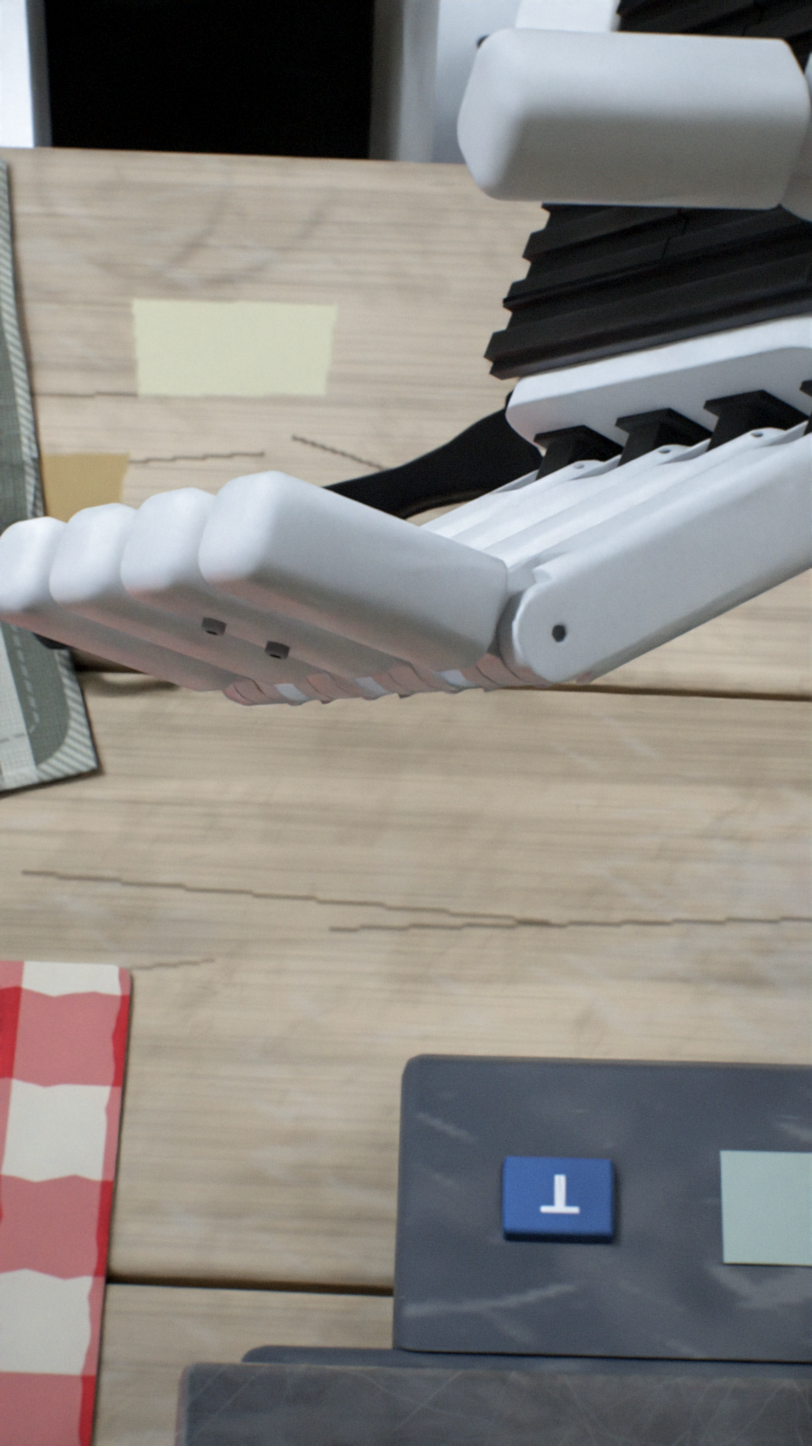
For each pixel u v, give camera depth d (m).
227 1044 0.781
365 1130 0.772
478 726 0.815
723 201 0.336
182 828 0.804
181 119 1.096
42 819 0.805
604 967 0.789
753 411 0.421
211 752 0.812
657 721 0.816
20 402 0.851
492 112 0.326
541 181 0.329
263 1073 0.778
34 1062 0.777
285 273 0.870
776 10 0.436
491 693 0.819
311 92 1.081
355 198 0.880
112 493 0.842
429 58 1.161
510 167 0.327
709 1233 0.730
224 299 0.867
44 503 0.841
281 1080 0.777
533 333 0.452
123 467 0.845
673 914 0.794
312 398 0.854
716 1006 0.785
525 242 0.874
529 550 0.404
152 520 0.389
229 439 0.849
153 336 0.861
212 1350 0.750
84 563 0.403
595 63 0.326
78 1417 0.742
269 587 0.369
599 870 0.799
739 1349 0.713
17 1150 0.768
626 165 0.330
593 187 0.331
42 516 0.836
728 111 0.329
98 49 1.081
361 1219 0.763
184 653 0.417
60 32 1.079
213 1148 0.770
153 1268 0.759
